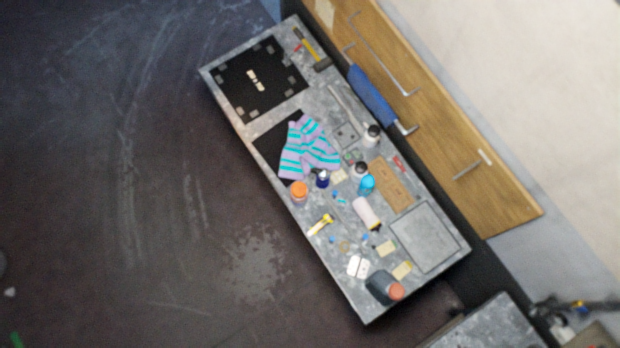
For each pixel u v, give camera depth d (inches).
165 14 151.46
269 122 106.75
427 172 100.93
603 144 53.71
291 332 127.39
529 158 67.05
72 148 139.92
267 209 135.80
